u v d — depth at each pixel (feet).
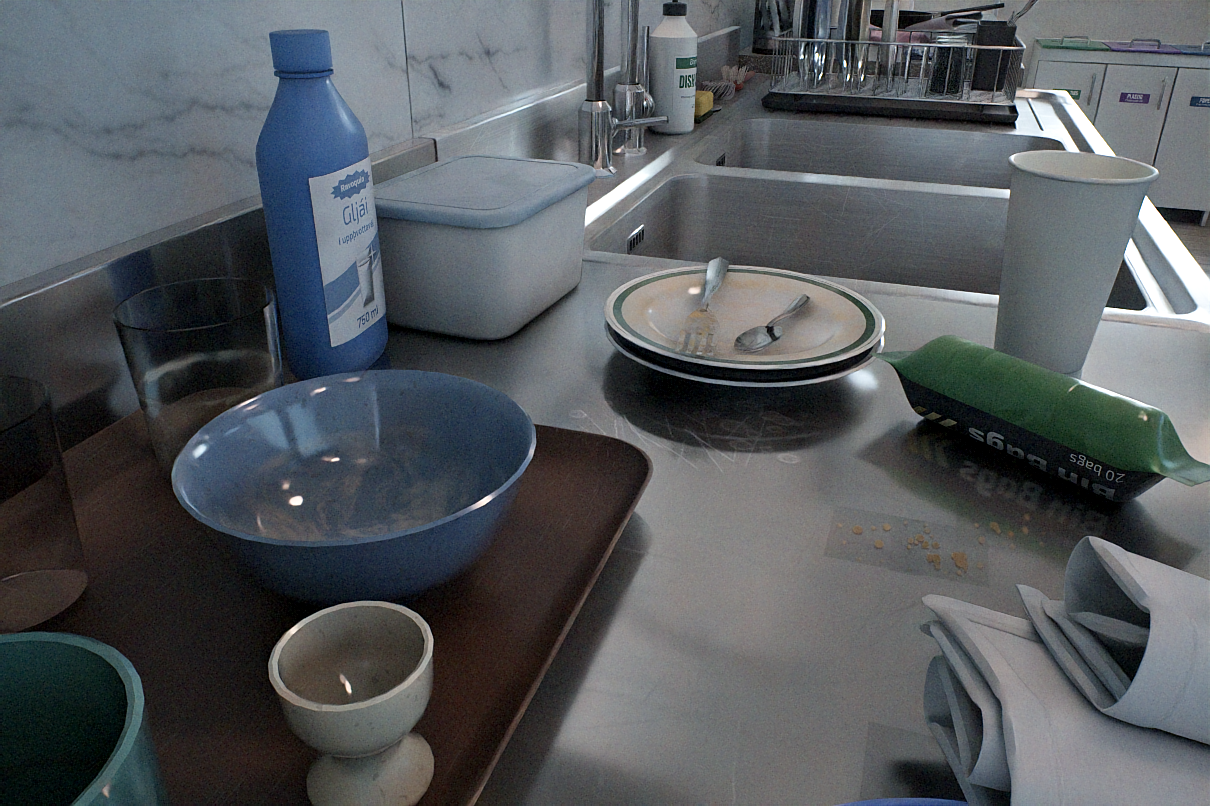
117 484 1.583
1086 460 1.534
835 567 1.409
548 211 2.234
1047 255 1.931
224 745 1.068
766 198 3.976
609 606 1.324
